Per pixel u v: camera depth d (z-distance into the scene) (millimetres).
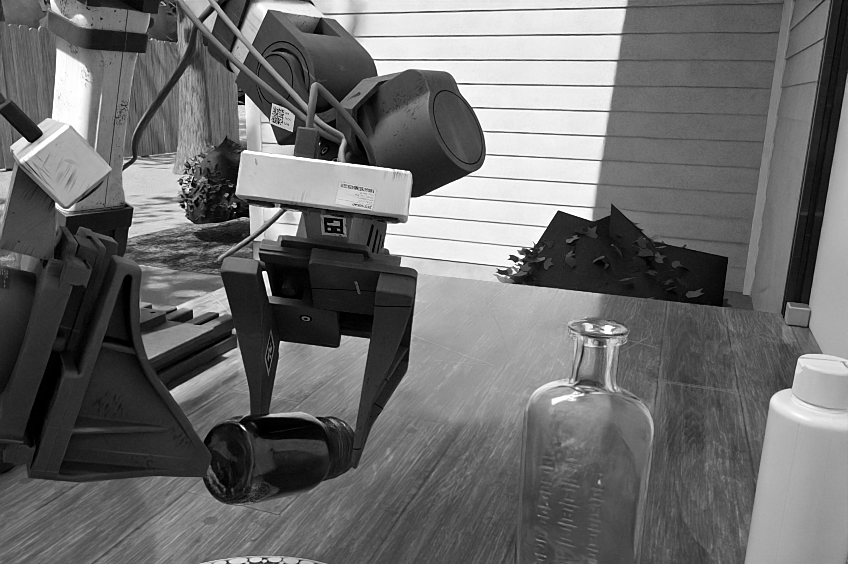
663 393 760
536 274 1955
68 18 586
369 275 396
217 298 1072
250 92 482
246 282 392
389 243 3906
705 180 3236
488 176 3608
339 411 700
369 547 491
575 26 3292
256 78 441
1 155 8912
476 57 3494
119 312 322
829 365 376
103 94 618
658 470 602
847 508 375
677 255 1935
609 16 3231
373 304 422
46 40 9320
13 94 8970
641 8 3176
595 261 1866
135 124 10937
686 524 526
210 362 819
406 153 426
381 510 535
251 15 468
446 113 428
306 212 395
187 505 536
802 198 987
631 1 3180
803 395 378
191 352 799
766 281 2691
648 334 951
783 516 385
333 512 531
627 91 3276
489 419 690
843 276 831
